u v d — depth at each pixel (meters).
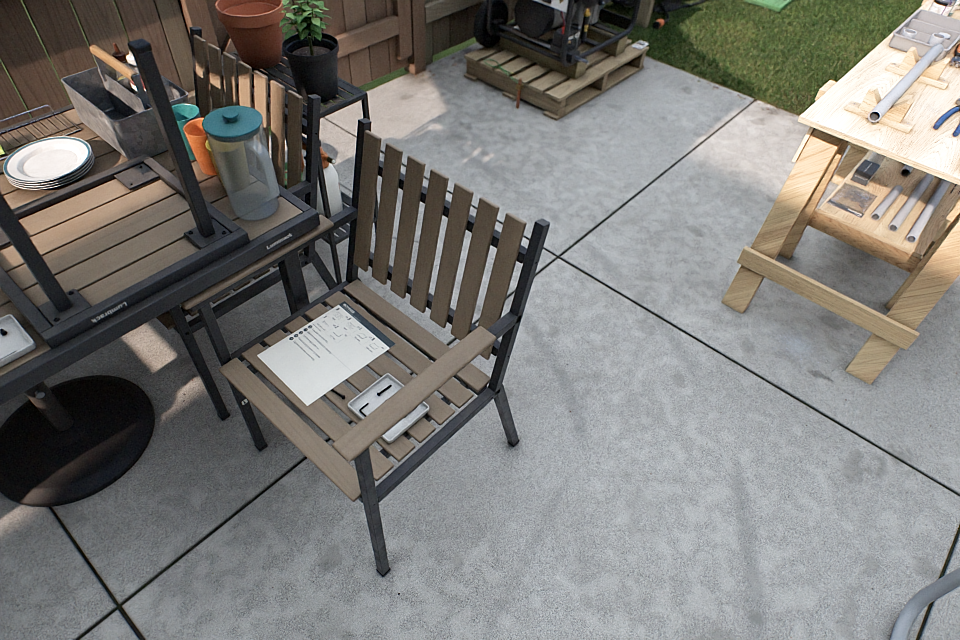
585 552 1.716
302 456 1.878
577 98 3.379
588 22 3.185
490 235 1.350
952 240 1.841
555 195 2.810
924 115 1.810
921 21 2.181
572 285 2.423
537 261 1.328
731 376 2.153
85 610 1.564
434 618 1.585
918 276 1.934
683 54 3.803
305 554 1.681
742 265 2.284
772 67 3.767
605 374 2.136
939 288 1.910
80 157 1.577
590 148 3.081
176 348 2.135
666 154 3.073
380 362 1.585
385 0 3.138
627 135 3.177
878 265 2.578
